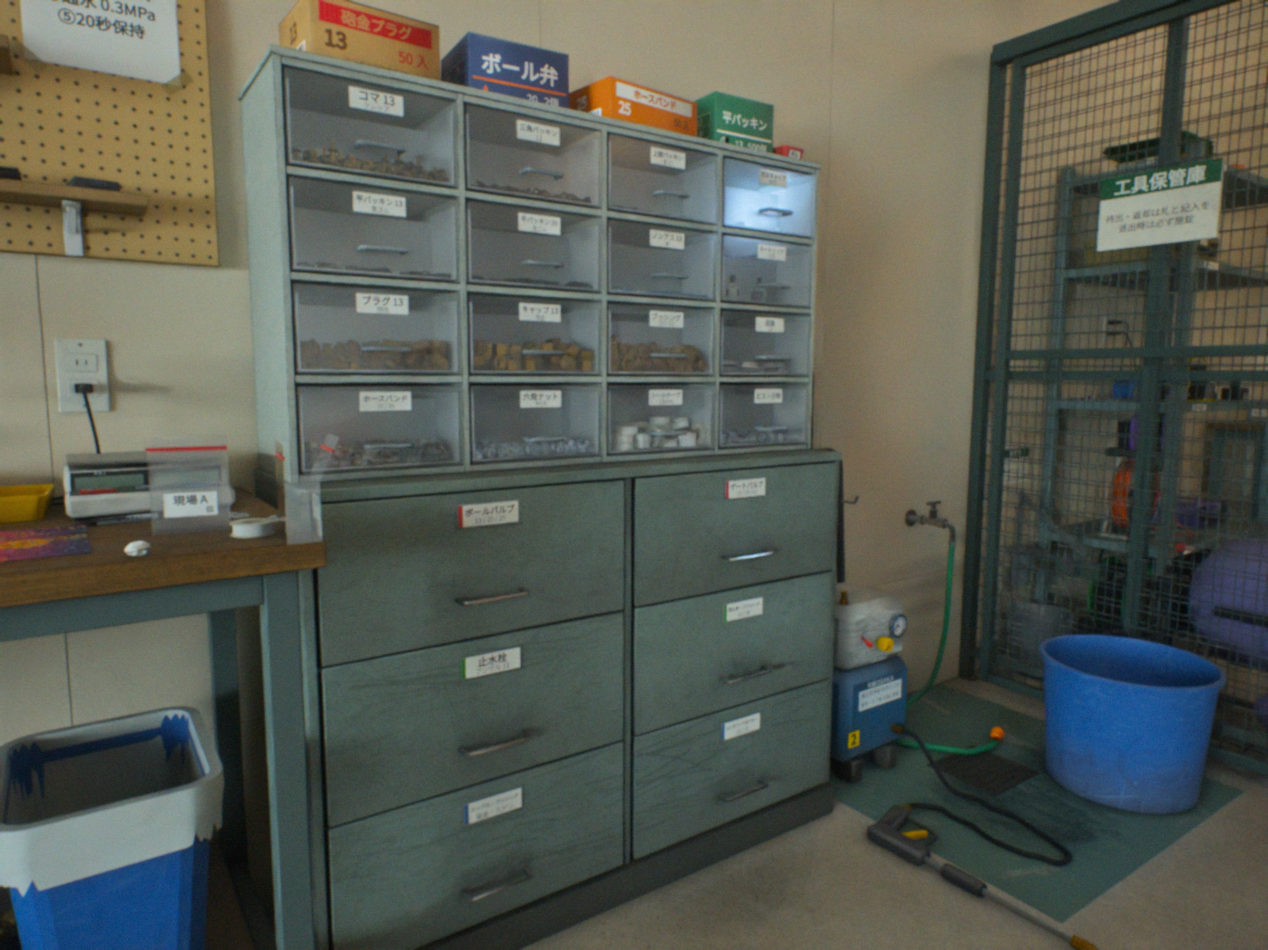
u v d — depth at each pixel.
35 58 1.256
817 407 2.356
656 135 1.630
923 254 2.563
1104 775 2.013
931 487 2.703
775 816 1.875
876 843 1.859
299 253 1.371
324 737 1.298
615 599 1.568
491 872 1.469
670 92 1.961
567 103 1.569
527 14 1.734
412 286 1.379
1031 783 2.136
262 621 1.032
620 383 1.949
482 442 1.576
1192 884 1.714
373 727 1.318
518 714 1.470
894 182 2.452
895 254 2.487
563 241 1.653
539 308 1.509
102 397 1.363
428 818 1.389
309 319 1.390
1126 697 1.955
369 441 1.433
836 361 2.383
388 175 1.340
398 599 1.321
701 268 1.776
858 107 2.334
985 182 2.696
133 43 1.325
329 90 1.348
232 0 1.421
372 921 1.349
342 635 1.275
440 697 1.380
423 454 1.469
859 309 2.418
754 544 1.764
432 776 1.385
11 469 1.309
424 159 1.476
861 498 2.506
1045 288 2.980
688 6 1.967
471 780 1.428
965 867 1.769
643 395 1.978
